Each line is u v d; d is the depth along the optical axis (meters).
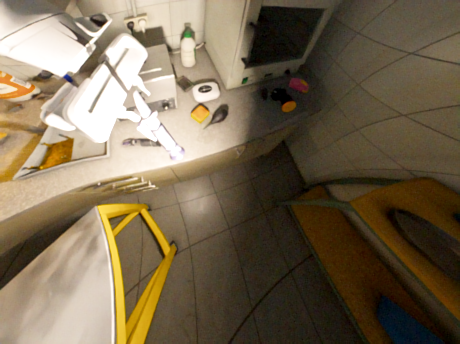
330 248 0.911
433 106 0.613
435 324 0.902
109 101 0.237
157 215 1.127
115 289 0.460
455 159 0.628
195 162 0.804
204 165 0.925
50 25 0.170
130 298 0.920
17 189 0.485
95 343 0.426
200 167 0.938
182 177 1.042
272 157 1.506
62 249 0.492
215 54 0.824
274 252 1.041
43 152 0.540
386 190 0.615
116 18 0.675
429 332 0.774
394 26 0.633
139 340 0.484
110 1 0.605
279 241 1.075
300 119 0.724
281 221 1.148
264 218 1.159
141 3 0.670
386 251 0.916
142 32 0.793
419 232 0.558
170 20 0.802
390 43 0.646
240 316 0.913
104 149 0.568
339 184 1.001
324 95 1.022
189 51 0.785
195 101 0.746
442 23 0.573
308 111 0.752
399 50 0.633
